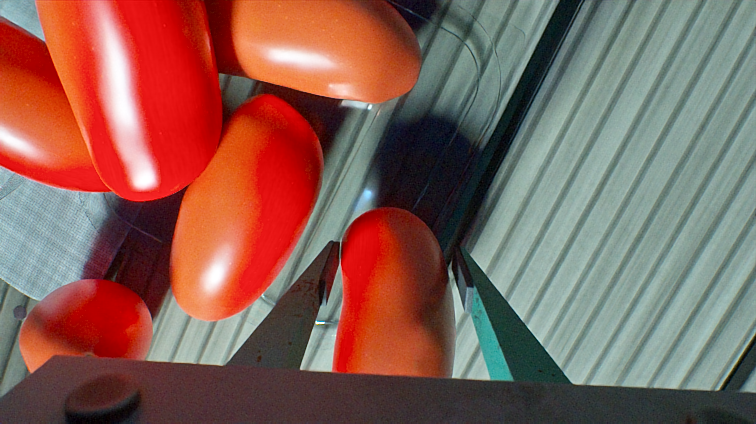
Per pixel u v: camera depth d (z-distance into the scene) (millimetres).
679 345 173
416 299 135
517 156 171
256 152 136
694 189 166
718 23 158
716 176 164
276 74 137
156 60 107
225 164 136
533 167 171
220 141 140
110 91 109
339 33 128
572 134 168
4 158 129
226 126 142
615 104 165
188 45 112
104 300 139
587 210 170
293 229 147
